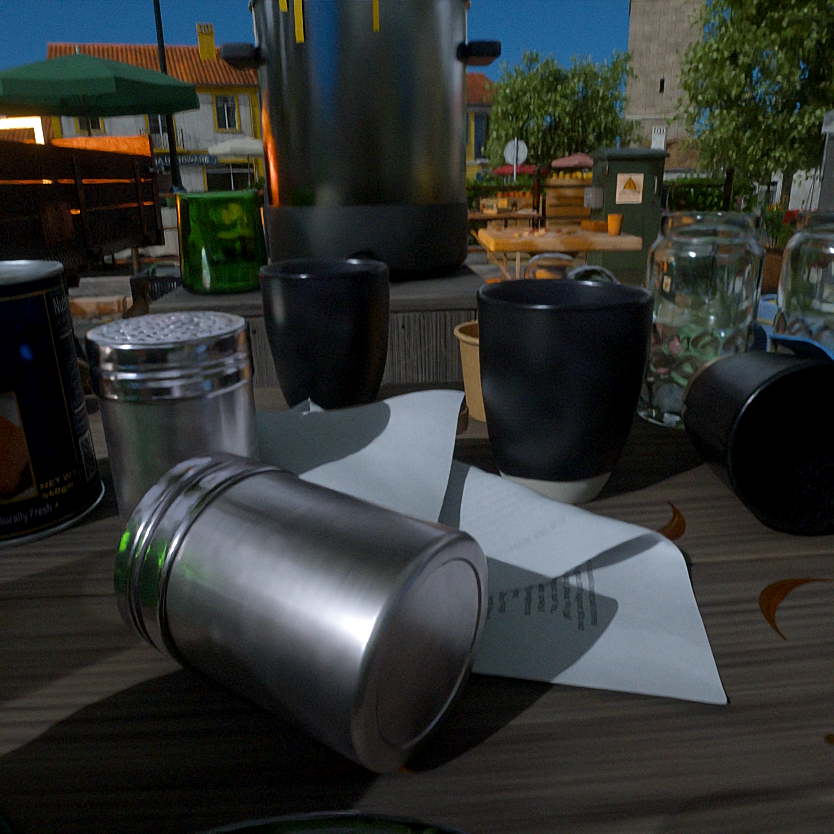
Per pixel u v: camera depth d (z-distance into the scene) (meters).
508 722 0.198
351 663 0.154
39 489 0.301
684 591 0.258
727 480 0.293
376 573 0.162
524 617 0.245
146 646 0.234
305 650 0.161
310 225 0.647
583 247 3.118
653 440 0.408
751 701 0.203
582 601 0.254
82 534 0.310
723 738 0.190
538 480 0.320
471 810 0.170
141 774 0.182
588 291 0.350
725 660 0.221
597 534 0.273
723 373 0.323
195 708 0.206
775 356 0.304
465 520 0.305
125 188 2.884
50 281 0.295
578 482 0.318
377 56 0.589
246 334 0.289
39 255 2.098
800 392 0.348
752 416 0.376
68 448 0.312
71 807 0.171
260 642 0.169
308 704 0.162
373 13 0.575
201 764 0.185
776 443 0.364
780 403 0.370
